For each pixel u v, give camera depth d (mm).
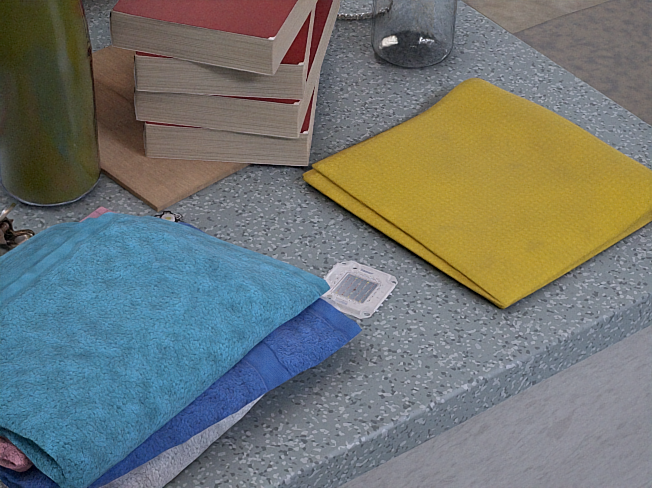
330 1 1121
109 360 810
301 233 1000
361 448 862
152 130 1041
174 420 824
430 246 977
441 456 926
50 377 793
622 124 1107
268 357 866
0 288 862
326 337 890
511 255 971
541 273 962
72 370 799
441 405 888
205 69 1011
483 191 1024
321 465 848
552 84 1145
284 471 839
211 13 1002
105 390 797
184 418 826
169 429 820
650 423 1063
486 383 904
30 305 844
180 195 1022
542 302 953
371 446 867
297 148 1043
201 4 1010
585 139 1055
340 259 981
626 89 2800
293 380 894
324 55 1112
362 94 1129
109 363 809
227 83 1016
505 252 973
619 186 1018
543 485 1019
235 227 1003
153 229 902
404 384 894
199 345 840
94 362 806
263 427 864
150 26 998
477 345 921
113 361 811
